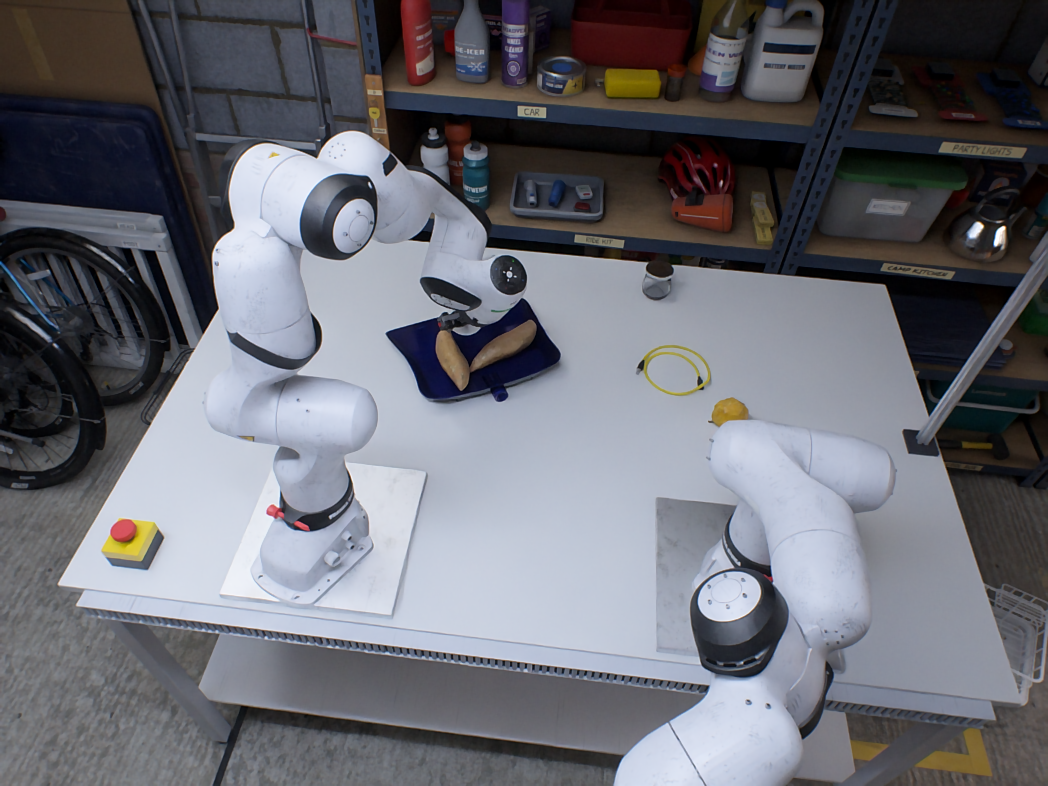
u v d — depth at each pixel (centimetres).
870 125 173.8
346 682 185.5
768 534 94.0
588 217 203.0
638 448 151.3
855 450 101.1
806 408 159.8
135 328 287.9
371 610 124.7
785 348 172.1
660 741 73.9
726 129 175.9
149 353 258.5
